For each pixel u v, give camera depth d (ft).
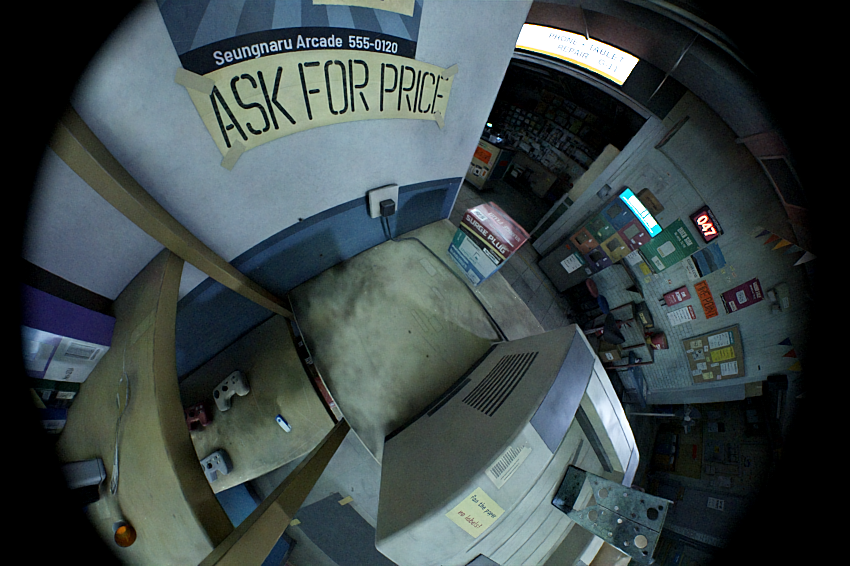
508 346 1.000
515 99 7.704
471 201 7.633
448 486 0.284
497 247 1.063
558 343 0.568
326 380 0.954
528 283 5.756
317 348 1.037
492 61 0.413
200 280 0.493
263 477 1.624
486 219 1.091
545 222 6.236
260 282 0.892
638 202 1.983
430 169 1.109
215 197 0.348
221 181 0.329
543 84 3.494
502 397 0.561
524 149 10.471
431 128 0.775
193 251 0.341
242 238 0.590
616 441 0.302
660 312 2.463
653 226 1.836
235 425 0.683
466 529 0.181
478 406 0.621
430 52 0.328
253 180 0.442
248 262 0.716
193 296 0.491
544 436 0.332
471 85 0.559
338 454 2.502
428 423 0.747
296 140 0.445
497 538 0.203
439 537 0.167
